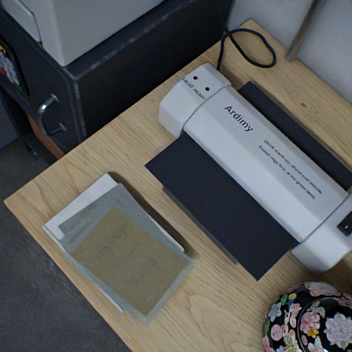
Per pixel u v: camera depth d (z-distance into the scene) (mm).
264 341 609
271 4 842
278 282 713
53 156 1432
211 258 717
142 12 733
